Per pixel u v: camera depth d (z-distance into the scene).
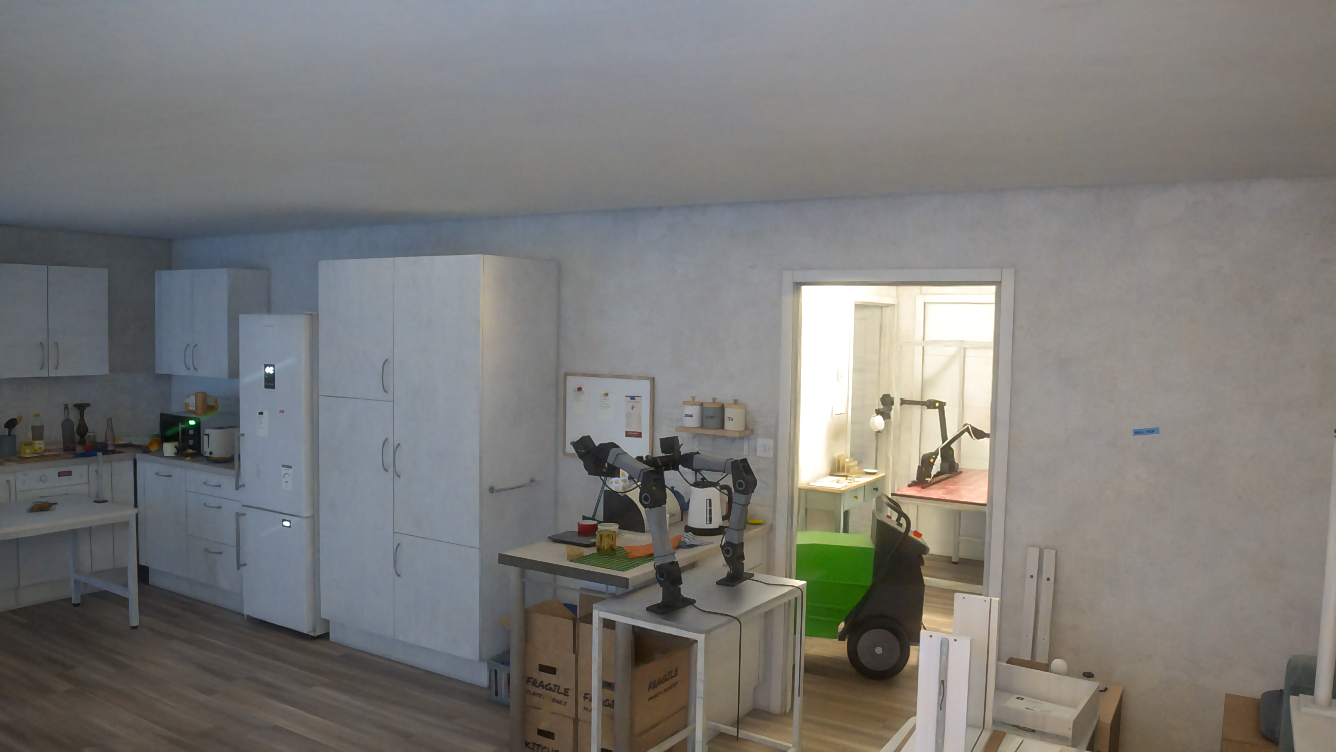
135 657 4.945
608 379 4.887
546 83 2.303
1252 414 3.390
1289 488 3.335
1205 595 3.493
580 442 3.453
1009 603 3.880
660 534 3.262
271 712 4.318
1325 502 3.275
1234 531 3.435
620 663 3.485
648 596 3.381
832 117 2.615
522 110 2.603
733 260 4.494
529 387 4.879
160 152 3.296
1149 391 3.573
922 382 7.712
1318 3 1.570
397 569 4.922
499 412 4.694
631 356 4.820
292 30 1.886
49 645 5.063
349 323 5.043
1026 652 3.788
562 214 5.016
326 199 4.587
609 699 3.623
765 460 4.437
